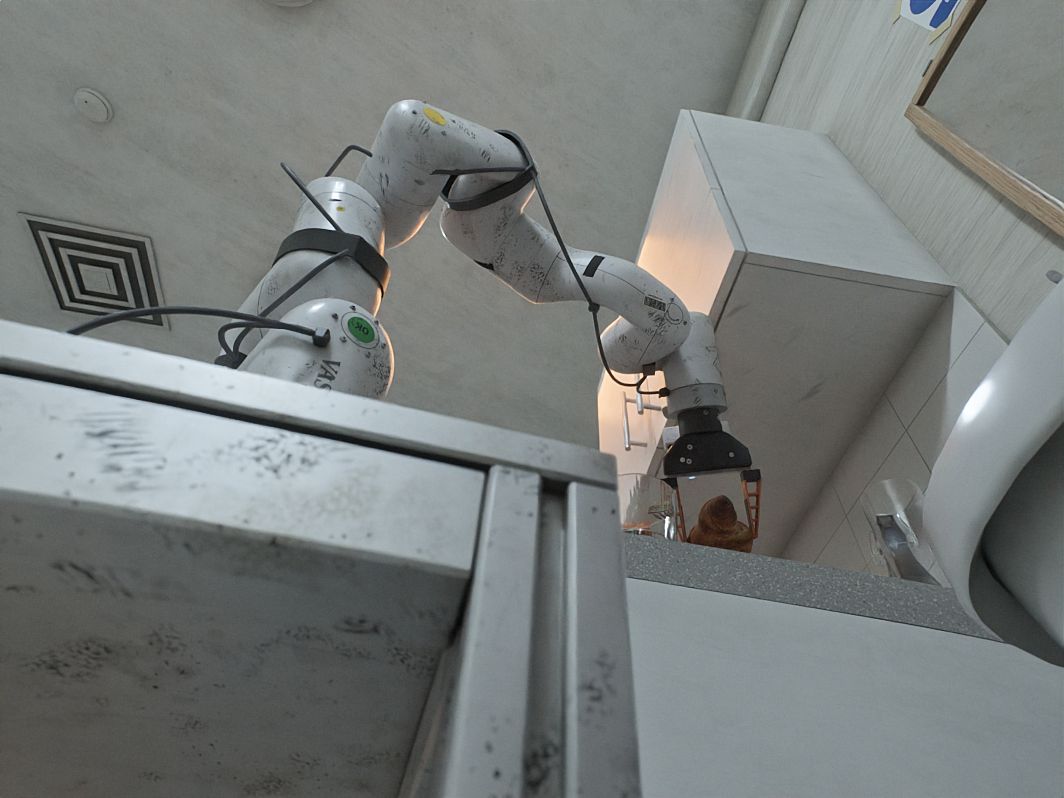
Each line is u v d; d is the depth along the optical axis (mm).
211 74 2349
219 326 2990
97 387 186
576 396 3135
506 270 820
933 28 1191
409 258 2734
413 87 2334
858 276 990
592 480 202
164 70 2352
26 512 160
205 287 2870
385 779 331
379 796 342
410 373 3099
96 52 2339
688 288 1178
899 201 1184
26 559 171
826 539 1219
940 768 432
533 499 190
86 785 336
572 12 2173
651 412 1298
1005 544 372
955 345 970
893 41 1310
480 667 149
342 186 648
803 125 1648
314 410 195
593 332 2910
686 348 864
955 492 372
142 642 264
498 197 768
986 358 909
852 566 1129
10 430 169
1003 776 438
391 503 179
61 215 2706
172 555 168
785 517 1311
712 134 1377
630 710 150
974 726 458
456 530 177
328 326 496
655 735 411
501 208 784
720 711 430
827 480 1245
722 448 841
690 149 1337
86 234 2745
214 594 178
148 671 277
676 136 1484
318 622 184
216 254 2771
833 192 1224
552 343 2956
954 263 1016
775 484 1258
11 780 328
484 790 131
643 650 452
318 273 566
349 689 281
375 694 283
